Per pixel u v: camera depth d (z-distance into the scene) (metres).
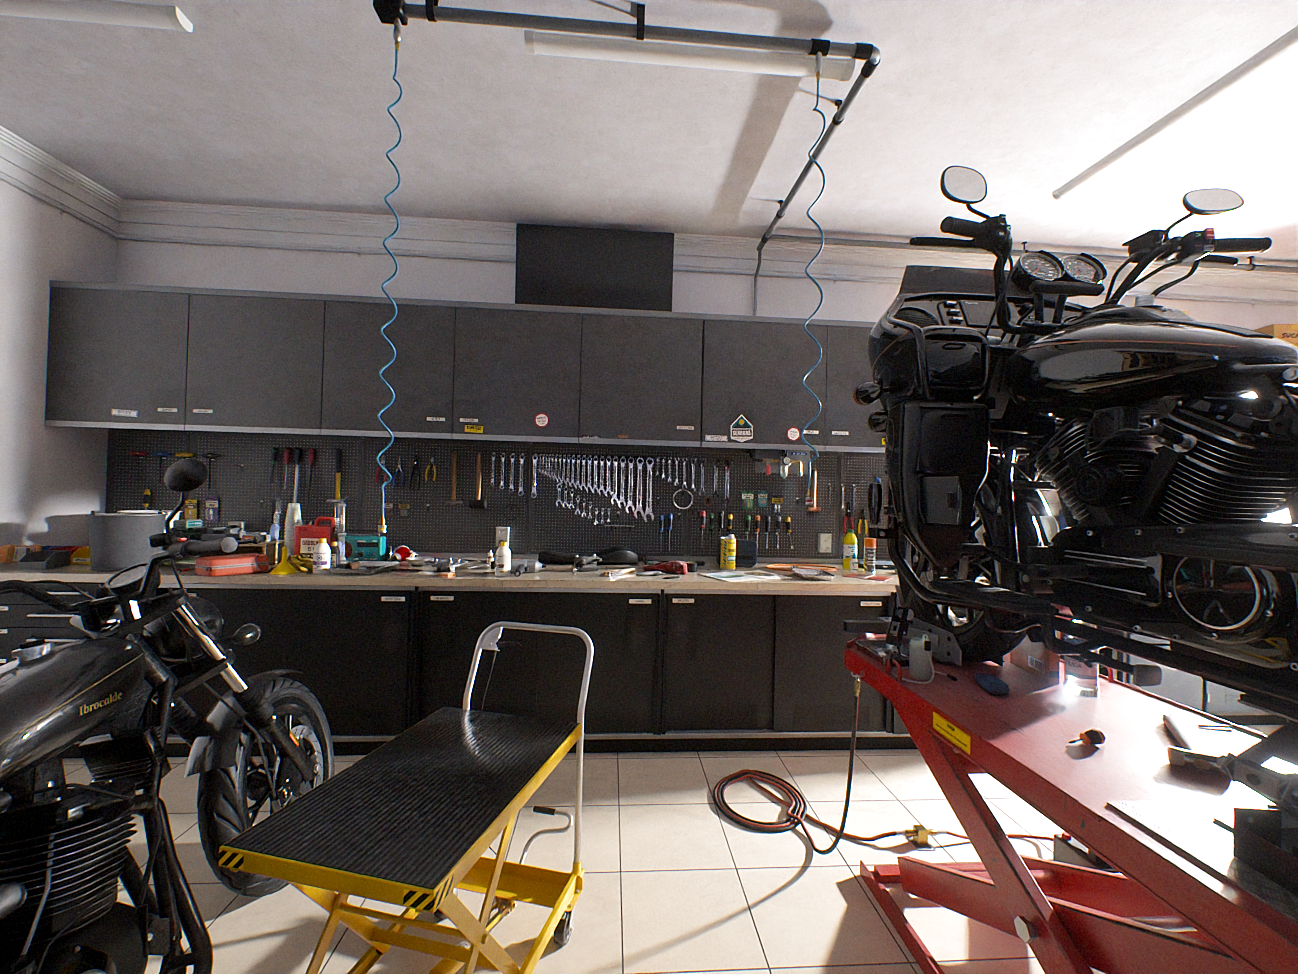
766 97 2.317
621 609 2.750
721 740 2.827
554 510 3.537
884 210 3.200
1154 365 1.100
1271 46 1.982
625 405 3.203
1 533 2.770
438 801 1.196
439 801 1.196
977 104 2.327
